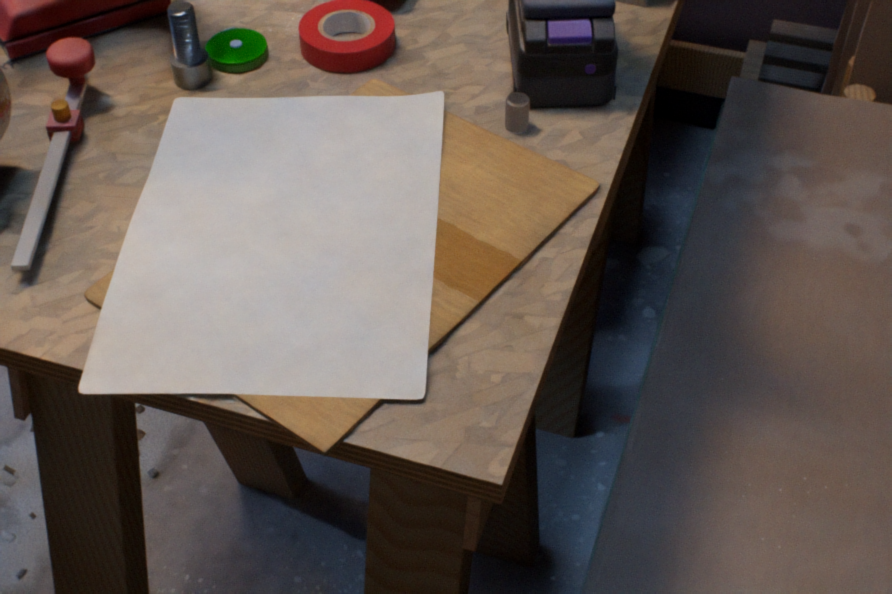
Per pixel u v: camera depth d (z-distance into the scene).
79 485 1.145
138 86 0.940
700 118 2.223
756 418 1.093
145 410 1.767
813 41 1.938
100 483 1.134
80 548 1.191
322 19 0.968
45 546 1.605
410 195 0.837
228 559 1.590
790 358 1.144
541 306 0.767
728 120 1.405
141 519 1.193
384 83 0.931
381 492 1.023
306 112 0.907
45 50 0.973
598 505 1.644
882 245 1.252
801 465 1.055
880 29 1.439
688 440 1.076
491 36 0.984
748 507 1.025
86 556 1.194
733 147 1.370
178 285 0.777
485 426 0.699
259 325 0.751
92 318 0.764
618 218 1.966
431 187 0.842
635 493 1.036
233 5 1.022
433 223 0.816
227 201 0.832
